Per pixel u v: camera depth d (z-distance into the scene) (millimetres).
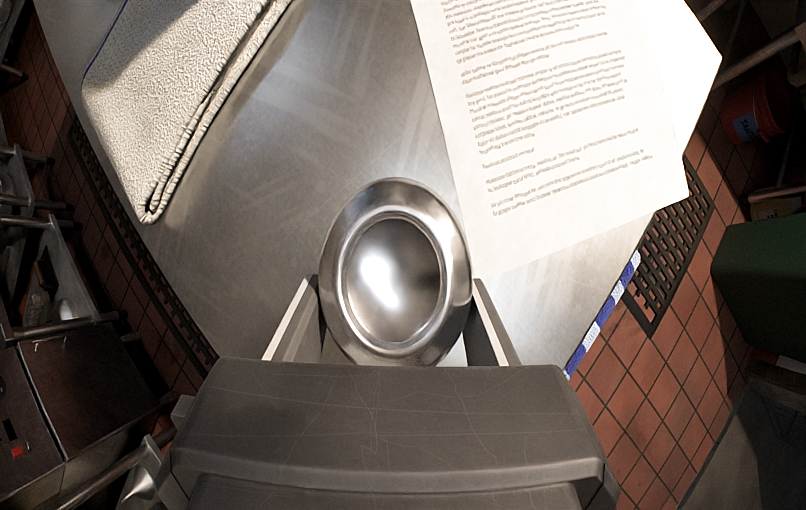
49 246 1033
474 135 218
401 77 221
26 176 976
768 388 886
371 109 223
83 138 1222
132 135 215
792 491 989
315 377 66
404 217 111
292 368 68
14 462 449
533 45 213
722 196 1028
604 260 213
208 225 233
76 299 1020
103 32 240
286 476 50
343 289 112
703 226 1029
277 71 227
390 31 221
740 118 908
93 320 1010
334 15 224
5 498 378
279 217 229
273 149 228
